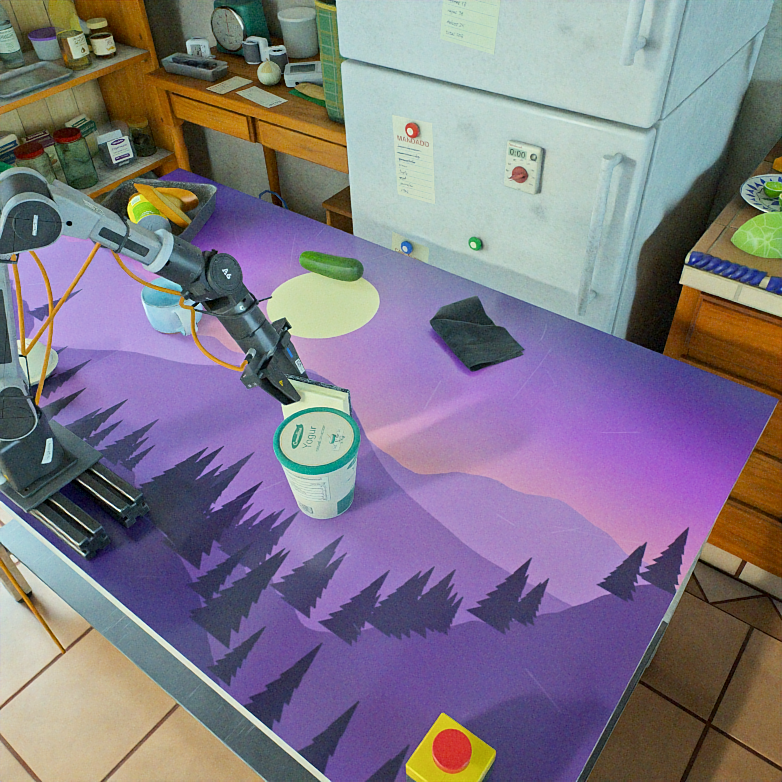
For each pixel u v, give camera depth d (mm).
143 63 2641
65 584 1717
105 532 1030
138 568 984
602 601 926
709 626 1838
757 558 1800
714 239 1461
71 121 2722
